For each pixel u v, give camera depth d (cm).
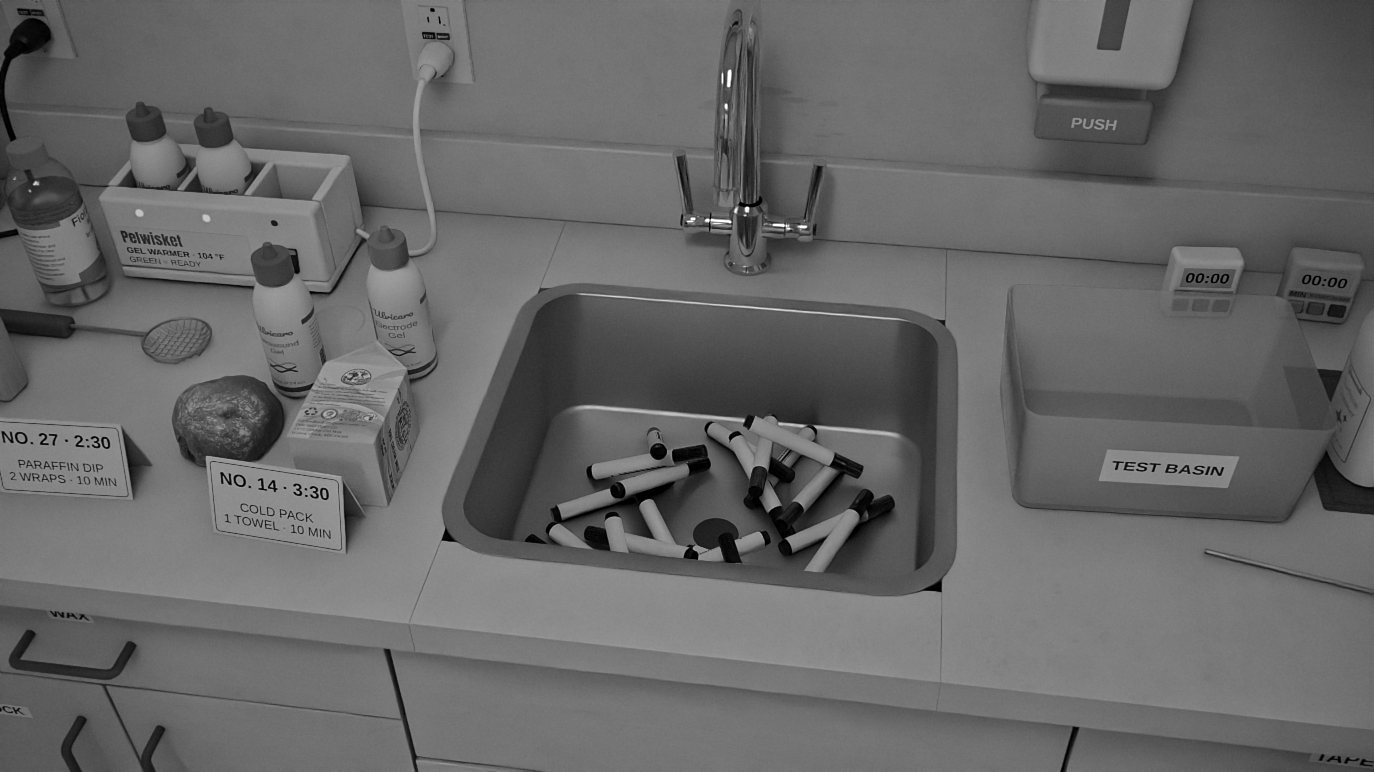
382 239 128.6
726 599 115.6
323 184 145.6
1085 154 146.3
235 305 147.7
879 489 148.2
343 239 150.2
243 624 117.5
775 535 143.2
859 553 141.2
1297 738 107.0
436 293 149.0
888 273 151.0
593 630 113.2
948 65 142.0
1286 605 114.5
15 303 148.4
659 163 152.4
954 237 153.1
